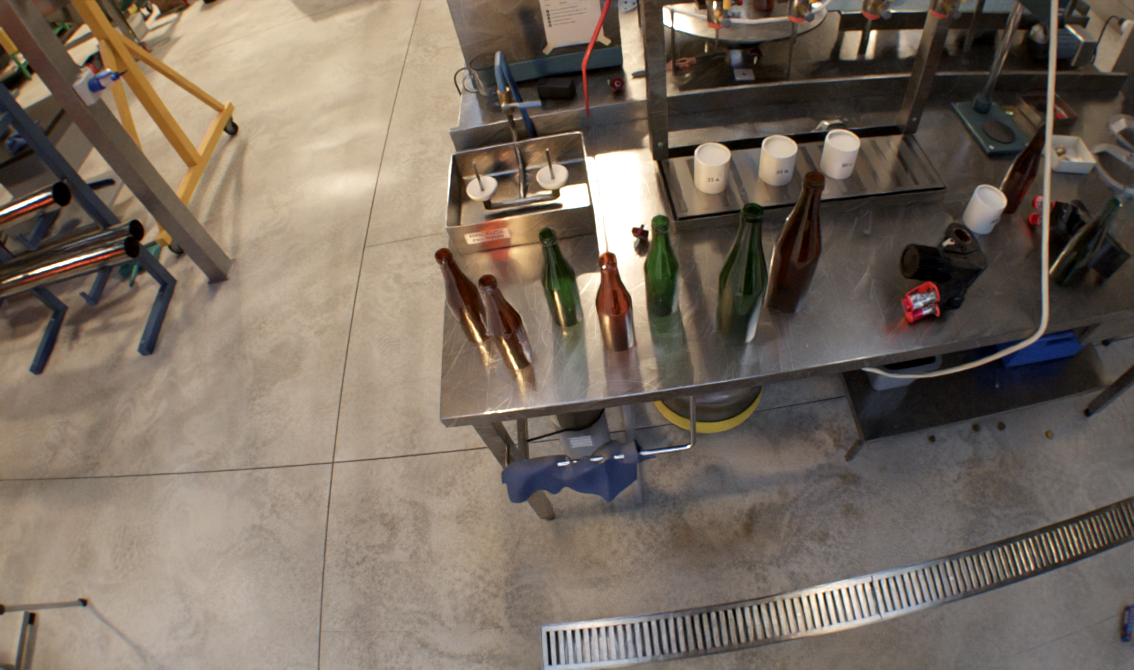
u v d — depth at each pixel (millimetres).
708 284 1096
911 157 1167
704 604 1531
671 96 1341
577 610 1569
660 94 1109
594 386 1010
